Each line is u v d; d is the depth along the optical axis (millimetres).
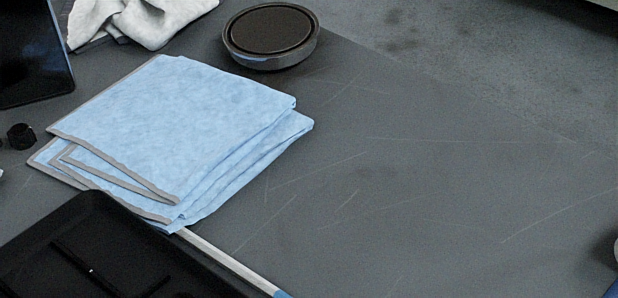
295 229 645
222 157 679
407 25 2328
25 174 715
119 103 755
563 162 673
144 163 690
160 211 652
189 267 612
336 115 737
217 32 844
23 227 671
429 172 677
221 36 838
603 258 601
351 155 699
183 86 759
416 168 682
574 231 621
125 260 631
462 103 735
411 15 2361
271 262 623
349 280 605
